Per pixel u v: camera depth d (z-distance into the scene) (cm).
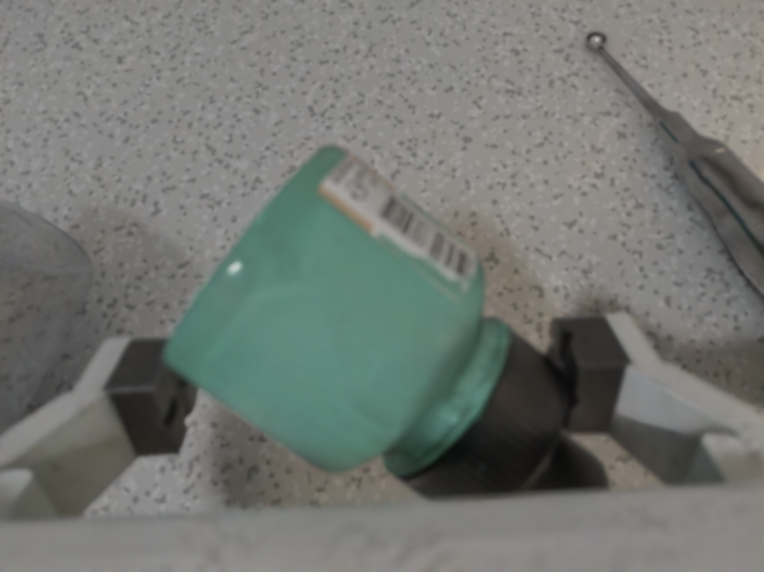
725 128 23.6
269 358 8.1
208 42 26.1
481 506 6.6
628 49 25.2
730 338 20.5
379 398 8.2
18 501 7.7
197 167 23.8
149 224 22.9
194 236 22.7
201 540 6.3
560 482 10.4
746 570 5.7
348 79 25.1
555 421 9.5
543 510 6.5
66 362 21.0
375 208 8.7
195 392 11.7
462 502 6.6
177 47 26.1
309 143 24.0
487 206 22.7
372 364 8.1
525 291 21.4
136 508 19.1
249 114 24.6
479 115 24.2
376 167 23.5
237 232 22.7
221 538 6.3
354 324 8.1
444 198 22.9
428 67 25.2
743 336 20.5
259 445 19.7
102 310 21.7
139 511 19.1
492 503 6.6
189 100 25.0
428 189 23.1
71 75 25.7
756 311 20.9
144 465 19.6
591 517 6.3
